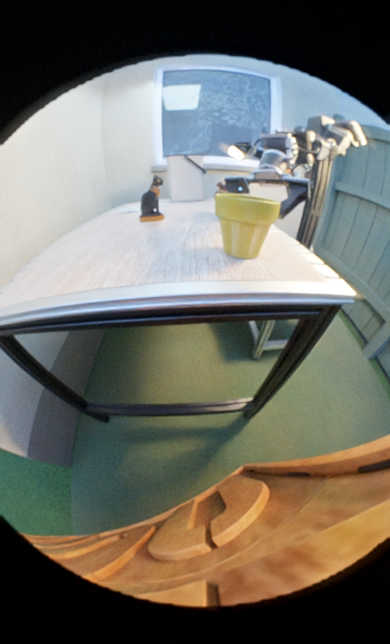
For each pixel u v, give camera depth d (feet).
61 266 0.923
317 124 0.861
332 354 3.354
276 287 0.701
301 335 1.025
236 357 3.342
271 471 0.908
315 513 0.263
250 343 3.583
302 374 3.050
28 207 1.215
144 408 1.981
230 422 2.496
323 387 2.833
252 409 2.053
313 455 2.032
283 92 1.307
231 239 0.813
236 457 2.128
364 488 0.205
